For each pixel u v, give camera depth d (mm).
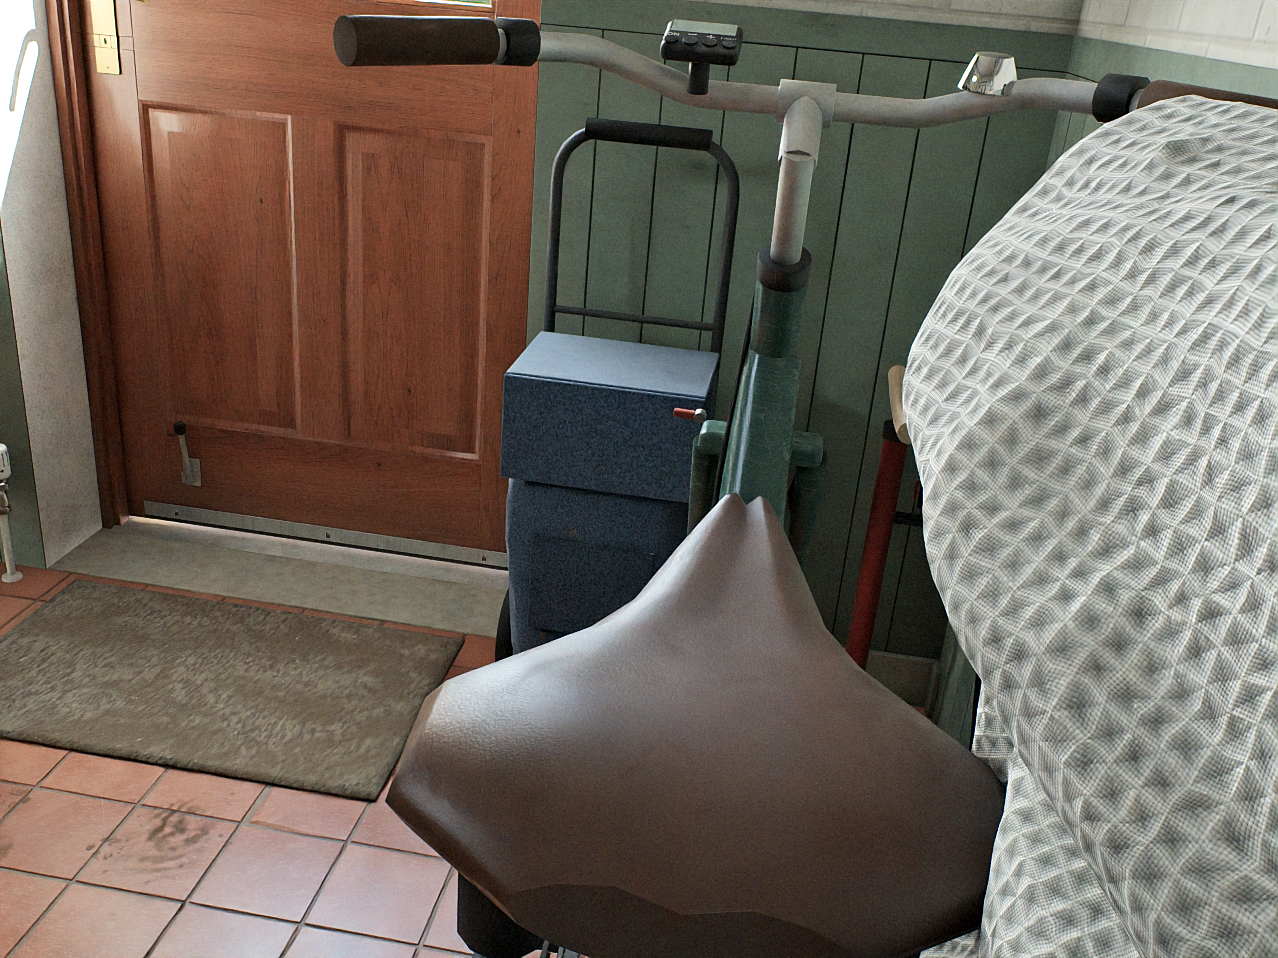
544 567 1686
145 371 2308
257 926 1466
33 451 2149
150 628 2064
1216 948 204
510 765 352
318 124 2067
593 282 1855
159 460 2381
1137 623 232
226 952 1425
